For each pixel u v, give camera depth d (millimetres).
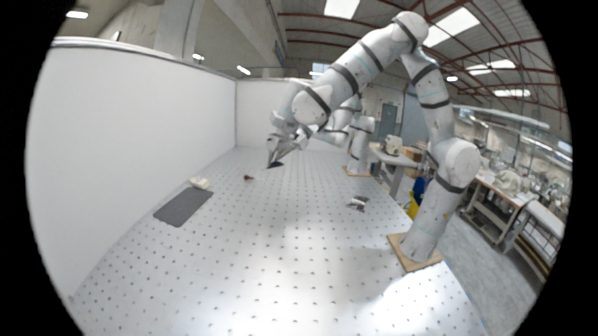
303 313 276
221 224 559
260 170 1108
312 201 782
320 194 852
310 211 702
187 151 851
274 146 576
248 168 1126
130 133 401
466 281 674
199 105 918
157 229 440
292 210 701
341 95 381
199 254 401
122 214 351
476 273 685
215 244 458
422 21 214
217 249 440
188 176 874
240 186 867
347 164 1360
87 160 196
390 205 758
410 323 198
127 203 387
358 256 458
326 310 284
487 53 2031
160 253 348
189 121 836
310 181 998
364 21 3938
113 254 237
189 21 693
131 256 278
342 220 649
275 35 3660
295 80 494
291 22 4633
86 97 151
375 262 426
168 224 492
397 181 1916
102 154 265
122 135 358
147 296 193
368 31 4518
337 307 290
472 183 2340
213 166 1107
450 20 2018
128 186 401
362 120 1027
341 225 616
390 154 2023
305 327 239
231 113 1495
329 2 3319
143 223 438
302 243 516
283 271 400
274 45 3773
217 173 999
